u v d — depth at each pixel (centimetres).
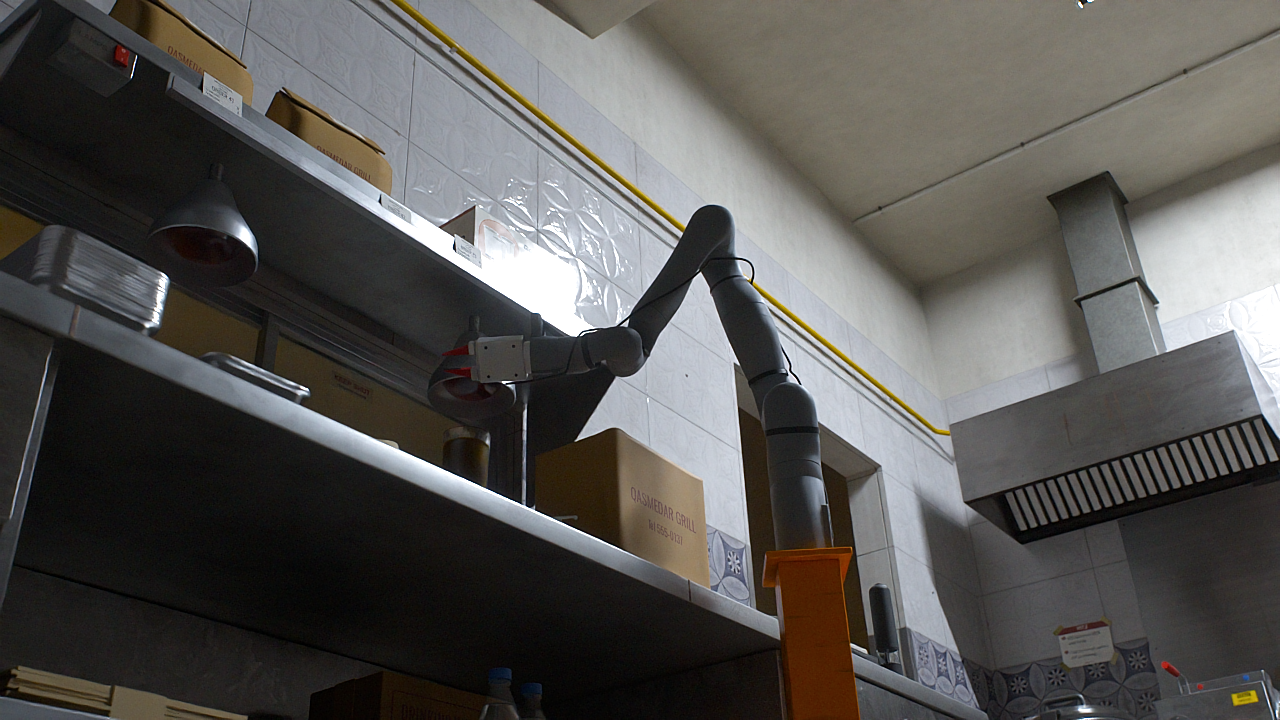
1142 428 406.1
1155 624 433.0
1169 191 495.2
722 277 230.7
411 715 185.0
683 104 409.1
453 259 222.1
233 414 133.1
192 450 140.3
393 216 212.2
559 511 201.1
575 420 266.6
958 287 540.9
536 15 346.6
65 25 174.6
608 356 216.8
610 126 360.6
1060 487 460.6
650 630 204.5
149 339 125.3
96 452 139.8
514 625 199.5
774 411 208.9
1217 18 415.6
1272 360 443.8
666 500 207.4
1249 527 426.0
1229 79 442.2
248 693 191.7
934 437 501.9
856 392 448.4
